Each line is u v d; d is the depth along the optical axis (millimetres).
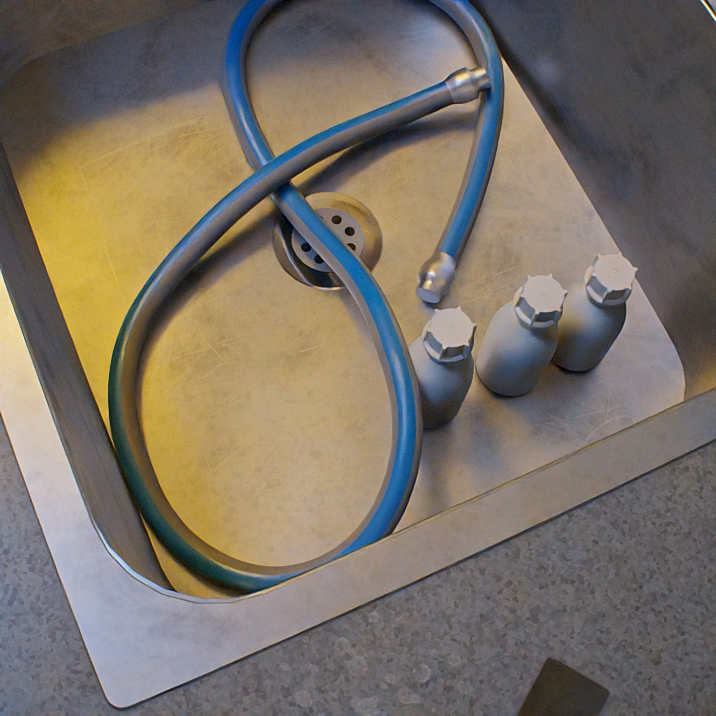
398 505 503
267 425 567
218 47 652
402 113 627
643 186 577
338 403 576
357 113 648
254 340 586
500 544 370
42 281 526
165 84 638
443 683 350
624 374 596
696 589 371
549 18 601
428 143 644
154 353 573
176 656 343
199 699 340
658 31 514
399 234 622
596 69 577
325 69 656
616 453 385
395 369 515
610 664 358
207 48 650
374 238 619
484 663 354
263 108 641
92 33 639
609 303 522
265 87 646
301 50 658
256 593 355
